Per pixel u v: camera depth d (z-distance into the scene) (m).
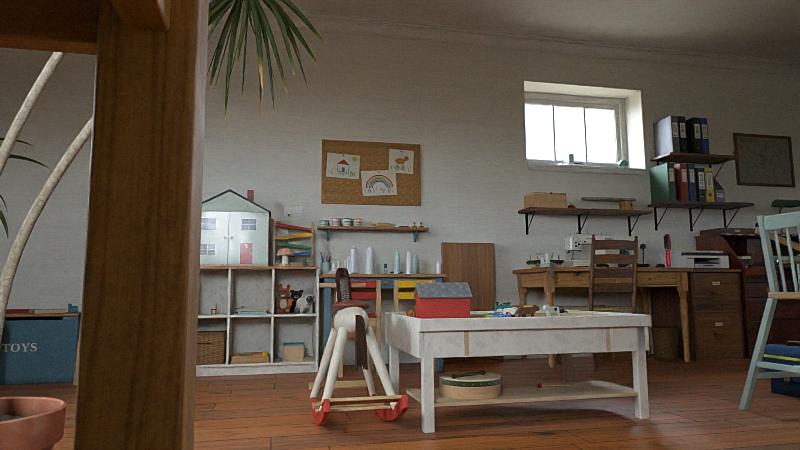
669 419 2.495
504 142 4.954
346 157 4.607
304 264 4.235
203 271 4.242
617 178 5.167
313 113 4.601
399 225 4.655
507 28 4.887
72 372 3.641
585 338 2.488
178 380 0.310
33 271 4.014
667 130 5.106
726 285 4.660
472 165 4.861
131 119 0.320
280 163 4.494
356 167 4.617
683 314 4.496
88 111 4.219
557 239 4.961
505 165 4.931
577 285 4.319
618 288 4.093
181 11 0.333
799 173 5.640
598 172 5.111
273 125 4.517
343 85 4.685
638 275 4.445
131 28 0.325
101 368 0.302
